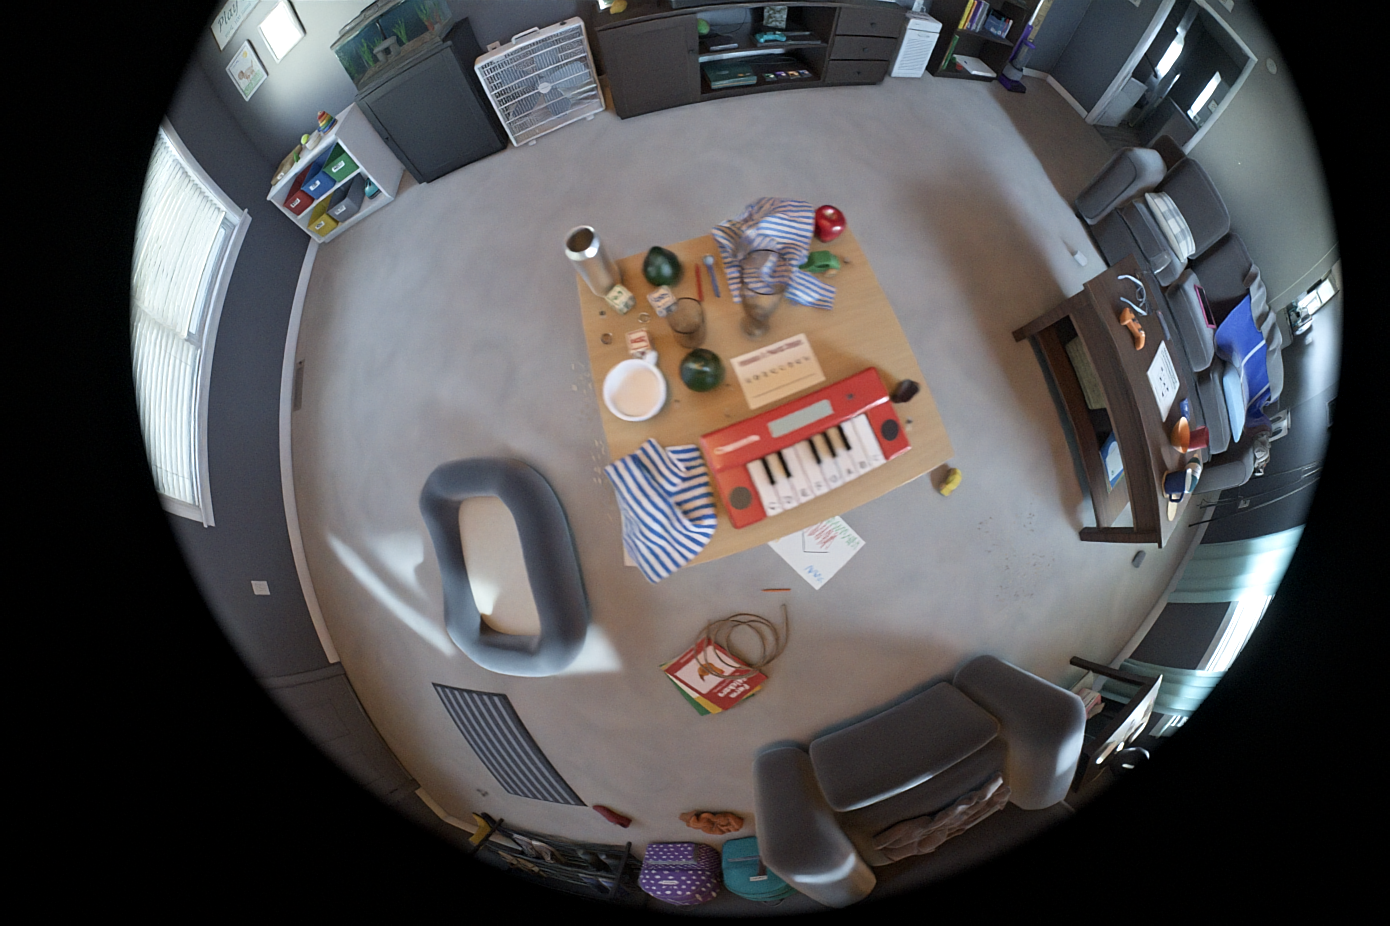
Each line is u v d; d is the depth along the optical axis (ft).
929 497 3.290
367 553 2.491
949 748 1.110
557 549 2.607
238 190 1.785
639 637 2.647
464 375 3.646
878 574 2.970
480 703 1.878
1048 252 4.696
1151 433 2.029
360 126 3.579
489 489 2.702
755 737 2.112
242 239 2.074
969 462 3.430
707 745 2.041
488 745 1.506
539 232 4.469
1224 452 1.851
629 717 2.169
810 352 2.204
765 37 4.843
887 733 1.648
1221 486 1.663
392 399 3.427
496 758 1.399
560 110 5.119
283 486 2.269
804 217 2.187
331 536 2.412
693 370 1.846
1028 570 2.819
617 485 1.764
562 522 2.897
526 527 2.569
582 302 2.292
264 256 2.751
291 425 2.941
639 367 1.996
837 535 3.152
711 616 2.791
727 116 5.469
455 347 3.778
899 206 4.820
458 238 4.433
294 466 2.671
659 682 2.422
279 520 1.851
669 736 2.080
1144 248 3.613
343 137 3.164
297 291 3.721
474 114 4.193
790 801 1.026
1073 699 0.800
